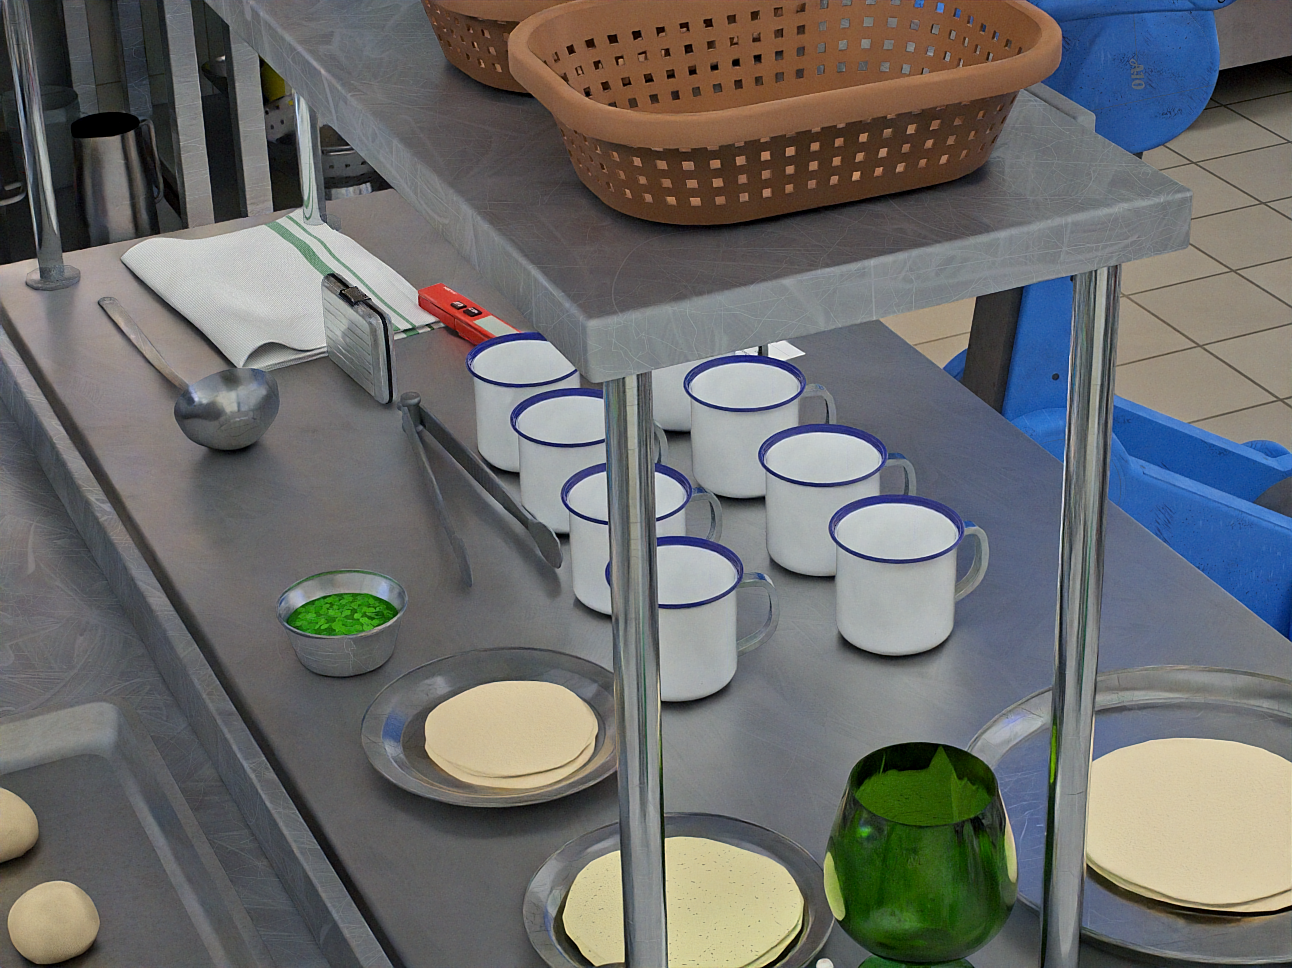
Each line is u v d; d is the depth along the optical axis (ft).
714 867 5.377
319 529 6.659
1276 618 8.994
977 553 6.213
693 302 3.863
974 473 6.814
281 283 7.863
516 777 5.696
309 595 6.210
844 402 7.165
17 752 5.799
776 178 4.027
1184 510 8.741
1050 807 4.724
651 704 4.222
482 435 6.871
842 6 4.467
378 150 4.507
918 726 5.853
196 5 15.496
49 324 7.709
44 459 6.888
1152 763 5.631
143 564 6.208
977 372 8.801
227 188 14.440
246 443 6.980
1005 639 6.144
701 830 5.492
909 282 4.003
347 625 6.117
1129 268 14.515
